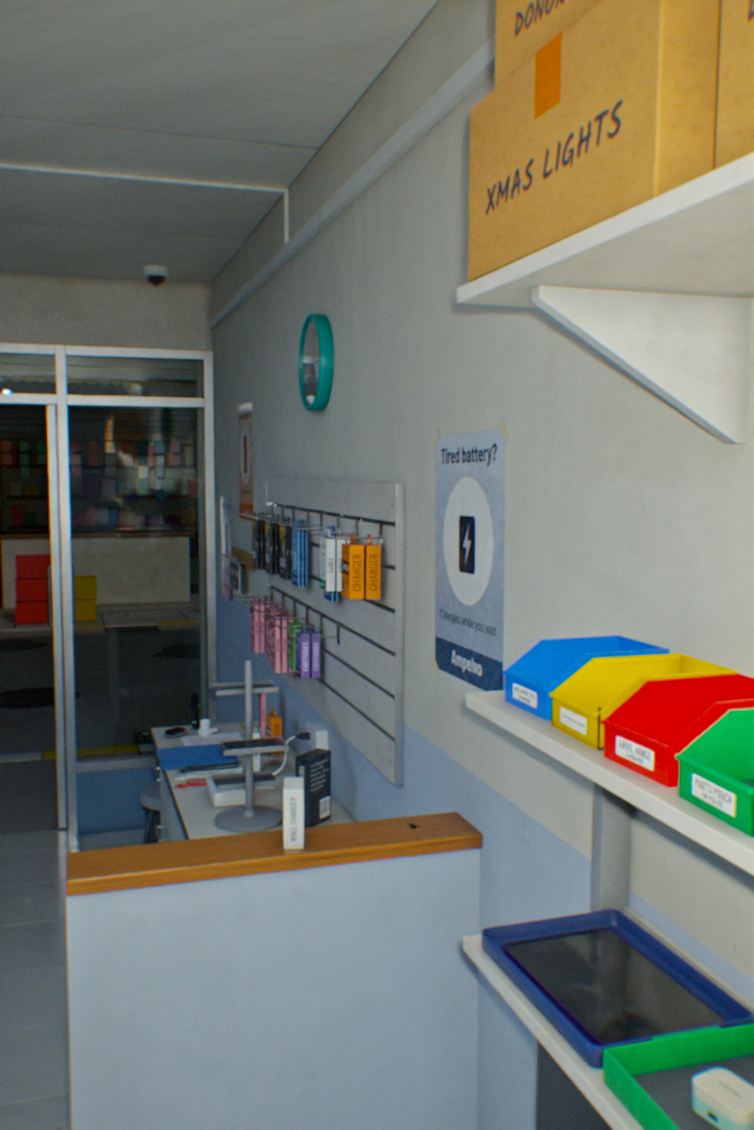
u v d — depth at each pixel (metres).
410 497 2.227
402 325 2.249
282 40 2.171
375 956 1.858
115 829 5.091
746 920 1.155
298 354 3.229
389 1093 1.893
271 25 2.098
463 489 1.930
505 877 1.792
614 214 0.837
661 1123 0.919
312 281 3.027
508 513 1.740
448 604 2.021
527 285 1.040
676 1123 0.953
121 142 2.848
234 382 4.419
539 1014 1.148
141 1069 1.748
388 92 2.301
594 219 0.866
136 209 3.579
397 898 1.860
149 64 2.302
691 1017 1.123
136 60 2.280
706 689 1.050
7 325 4.722
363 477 2.570
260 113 2.614
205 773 3.145
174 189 3.322
